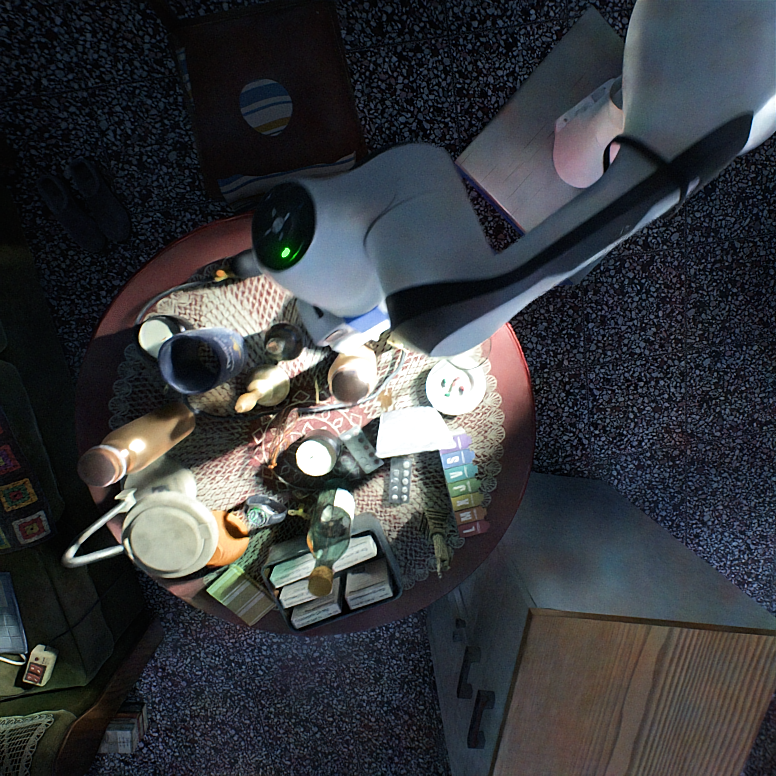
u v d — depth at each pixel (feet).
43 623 3.889
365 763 6.221
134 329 2.346
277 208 0.977
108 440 1.906
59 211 4.224
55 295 4.646
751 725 3.040
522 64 4.367
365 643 5.779
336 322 1.429
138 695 5.797
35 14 4.092
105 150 4.367
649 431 5.299
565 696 2.907
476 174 2.848
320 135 3.044
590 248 0.861
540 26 4.301
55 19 4.107
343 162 3.129
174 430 2.228
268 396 2.300
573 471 5.370
